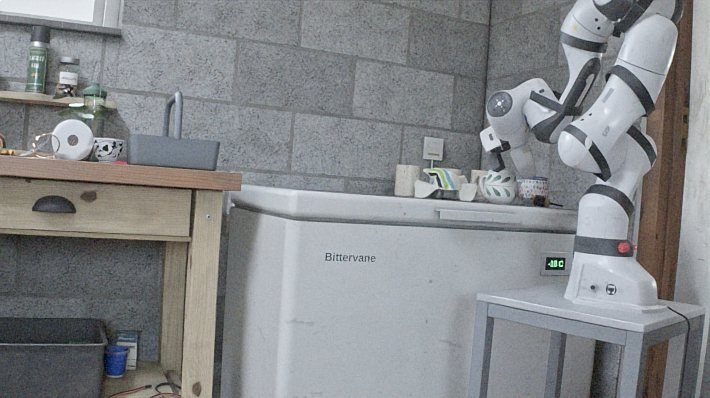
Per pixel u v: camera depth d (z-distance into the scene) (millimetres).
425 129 2548
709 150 2067
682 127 1901
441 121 2577
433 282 1650
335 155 2392
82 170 1449
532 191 2023
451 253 1668
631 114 1298
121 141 1598
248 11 2219
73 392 1595
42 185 1462
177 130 1557
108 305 2076
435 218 1637
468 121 2632
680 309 1337
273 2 2255
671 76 1871
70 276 2021
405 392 1635
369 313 1578
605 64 2052
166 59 2112
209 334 1645
